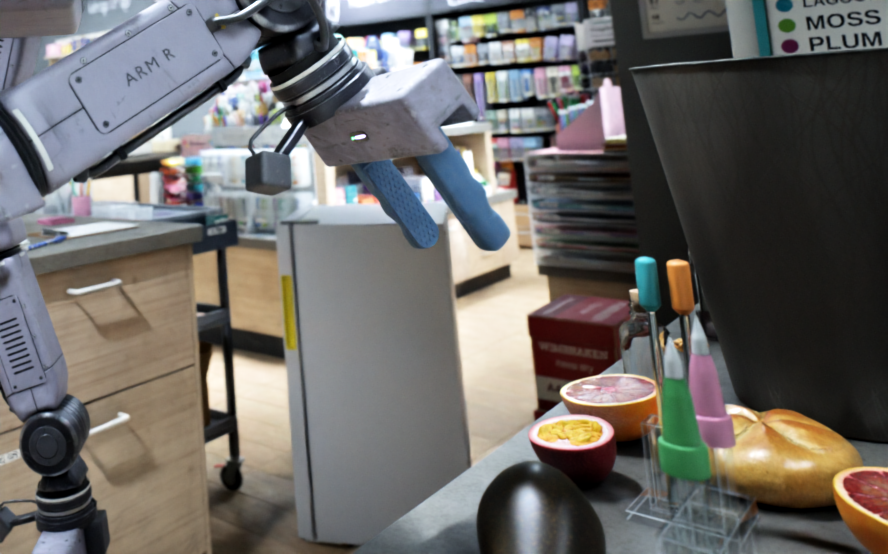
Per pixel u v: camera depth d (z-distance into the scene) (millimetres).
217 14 548
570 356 2338
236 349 4155
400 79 524
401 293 2215
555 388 2364
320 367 2277
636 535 519
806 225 651
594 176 2887
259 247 4016
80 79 506
